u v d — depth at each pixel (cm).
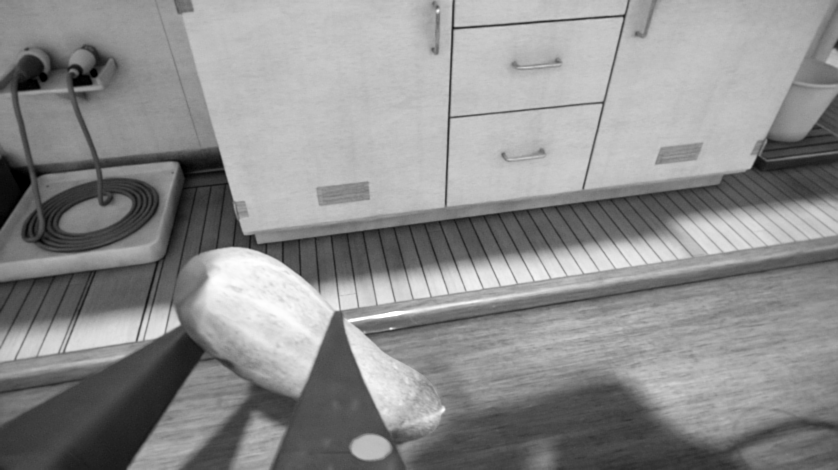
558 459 35.4
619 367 41.1
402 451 35.9
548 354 42.1
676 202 182.2
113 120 180.4
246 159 138.2
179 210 181.0
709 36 142.2
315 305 20.4
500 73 136.9
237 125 131.8
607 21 133.6
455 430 37.1
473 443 36.3
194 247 165.7
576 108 148.4
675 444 36.1
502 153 153.0
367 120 138.0
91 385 15.7
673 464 35.1
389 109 137.2
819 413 37.9
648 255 161.0
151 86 175.7
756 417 37.7
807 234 168.2
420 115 140.1
